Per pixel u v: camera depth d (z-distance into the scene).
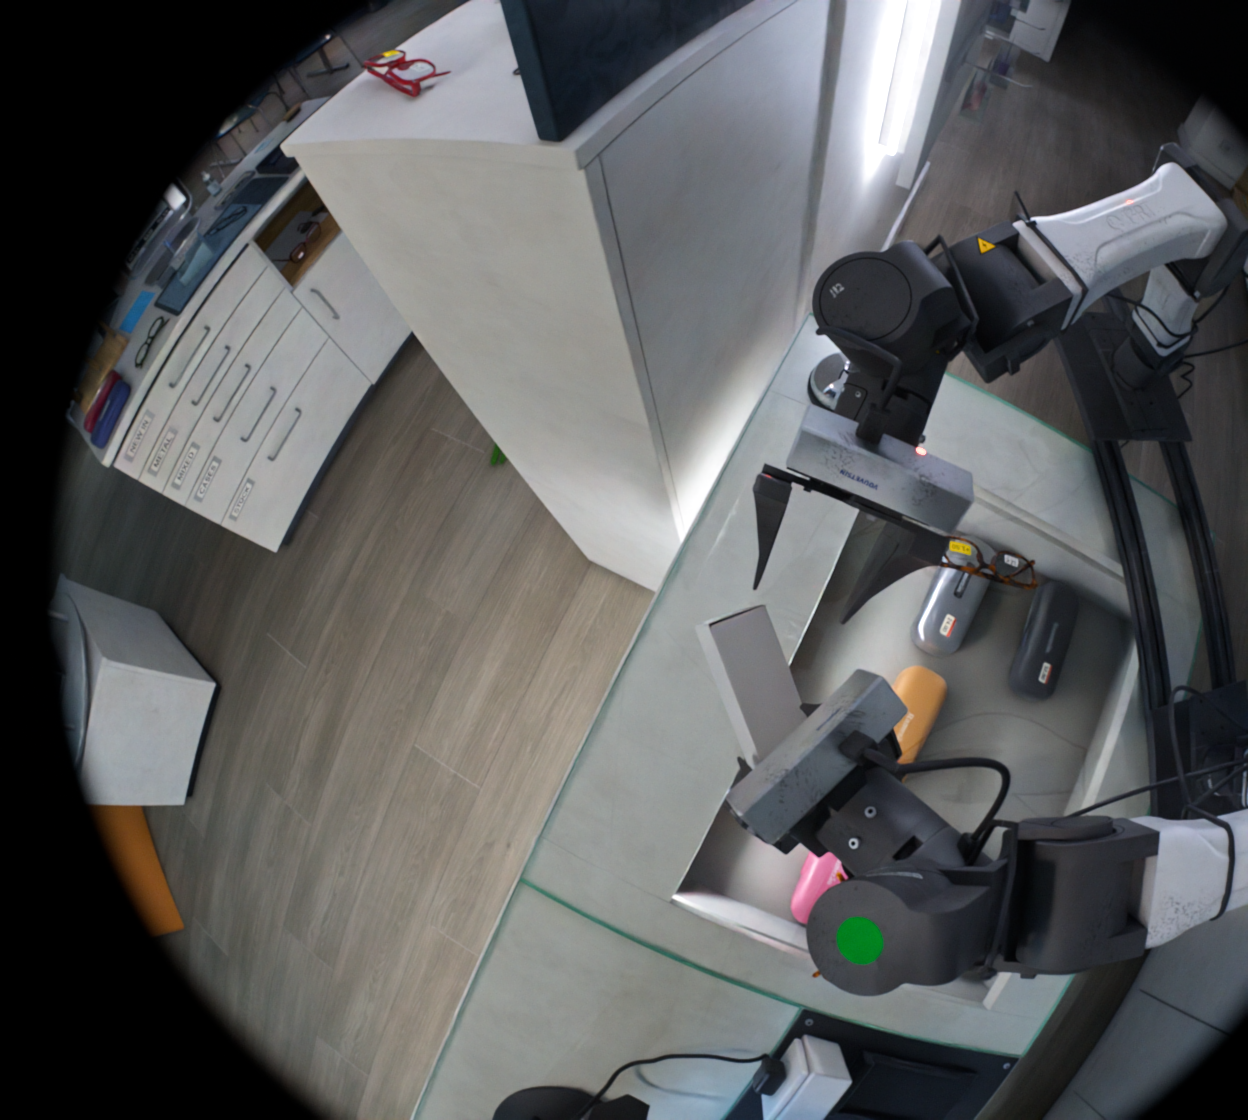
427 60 0.291
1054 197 2.009
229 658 1.565
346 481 1.704
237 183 0.964
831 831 0.318
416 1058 1.257
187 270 0.842
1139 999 1.159
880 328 0.280
